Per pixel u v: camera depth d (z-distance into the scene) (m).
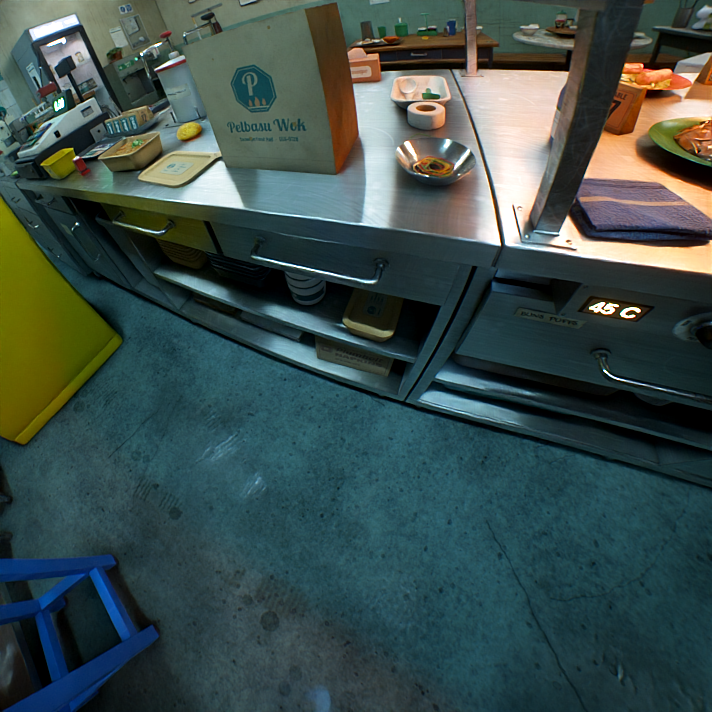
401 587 0.331
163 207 0.560
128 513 0.714
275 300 0.803
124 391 1.175
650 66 0.716
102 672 0.217
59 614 0.423
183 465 0.835
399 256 0.357
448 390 0.571
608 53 0.084
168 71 0.827
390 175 0.360
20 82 2.589
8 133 2.354
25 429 1.025
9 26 2.337
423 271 0.344
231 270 0.874
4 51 2.372
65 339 1.169
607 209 0.145
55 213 1.392
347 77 0.410
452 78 0.554
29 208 1.578
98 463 0.904
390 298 0.607
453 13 1.840
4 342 0.962
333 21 0.352
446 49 1.416
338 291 0.743
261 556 0.516
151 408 1.070
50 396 1.121
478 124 0.368
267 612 0.381
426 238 0.264
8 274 0.965
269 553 0.518
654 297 0.109
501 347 0.312
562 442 0.323
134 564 0.556
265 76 0.375
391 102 0.548
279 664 0.273
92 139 1.221
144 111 1.069
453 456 0.531
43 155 1.060
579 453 0.334
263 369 1.065
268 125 0.430
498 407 0.461
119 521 0.692
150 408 1.071
